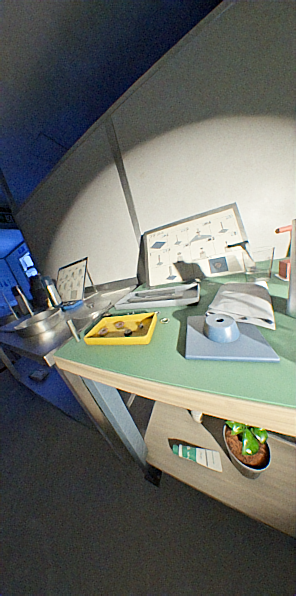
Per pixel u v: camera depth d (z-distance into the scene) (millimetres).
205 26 373
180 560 361
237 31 354
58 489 573
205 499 458
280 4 305
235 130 452
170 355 210
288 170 438
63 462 668
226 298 283
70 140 1206
